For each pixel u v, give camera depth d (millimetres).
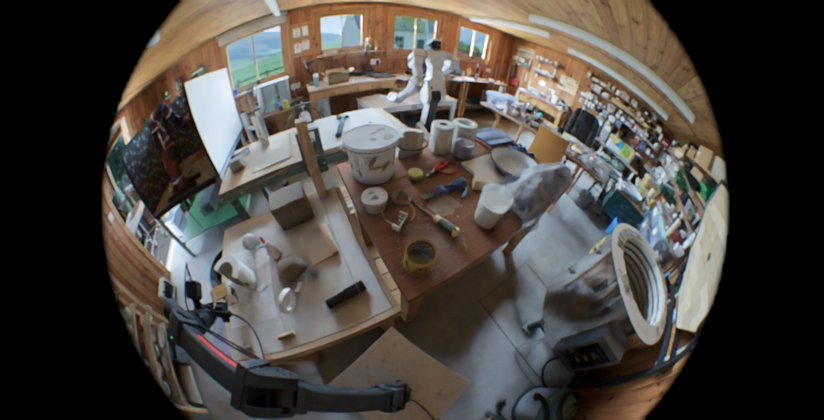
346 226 746
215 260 810
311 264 617
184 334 94
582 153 1577
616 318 424
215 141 915
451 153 1007
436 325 1135
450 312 1202
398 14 1963
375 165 710
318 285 568
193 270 1008
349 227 744
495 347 1017
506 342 1036
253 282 497
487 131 1202
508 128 3582
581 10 387
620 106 1711
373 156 674
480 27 2578
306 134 597
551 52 2514
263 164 829
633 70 616
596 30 511
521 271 1428
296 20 1340
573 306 733
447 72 1670
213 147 882
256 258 590
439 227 665
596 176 1271
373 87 2192
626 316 371
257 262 580
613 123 2000
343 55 2094
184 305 722
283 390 149
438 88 1677
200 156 1154
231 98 1199
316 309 511
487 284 1355
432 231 651
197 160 1109
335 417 606
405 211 704
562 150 1481
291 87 2007
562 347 644
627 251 724
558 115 2790
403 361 443
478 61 3236
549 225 1807
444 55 1458
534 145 1726
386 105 1890
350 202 1534
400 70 2711
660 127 1067
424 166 904
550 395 499
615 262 549
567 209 2013
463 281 1370
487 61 3318
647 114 1240
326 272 604
